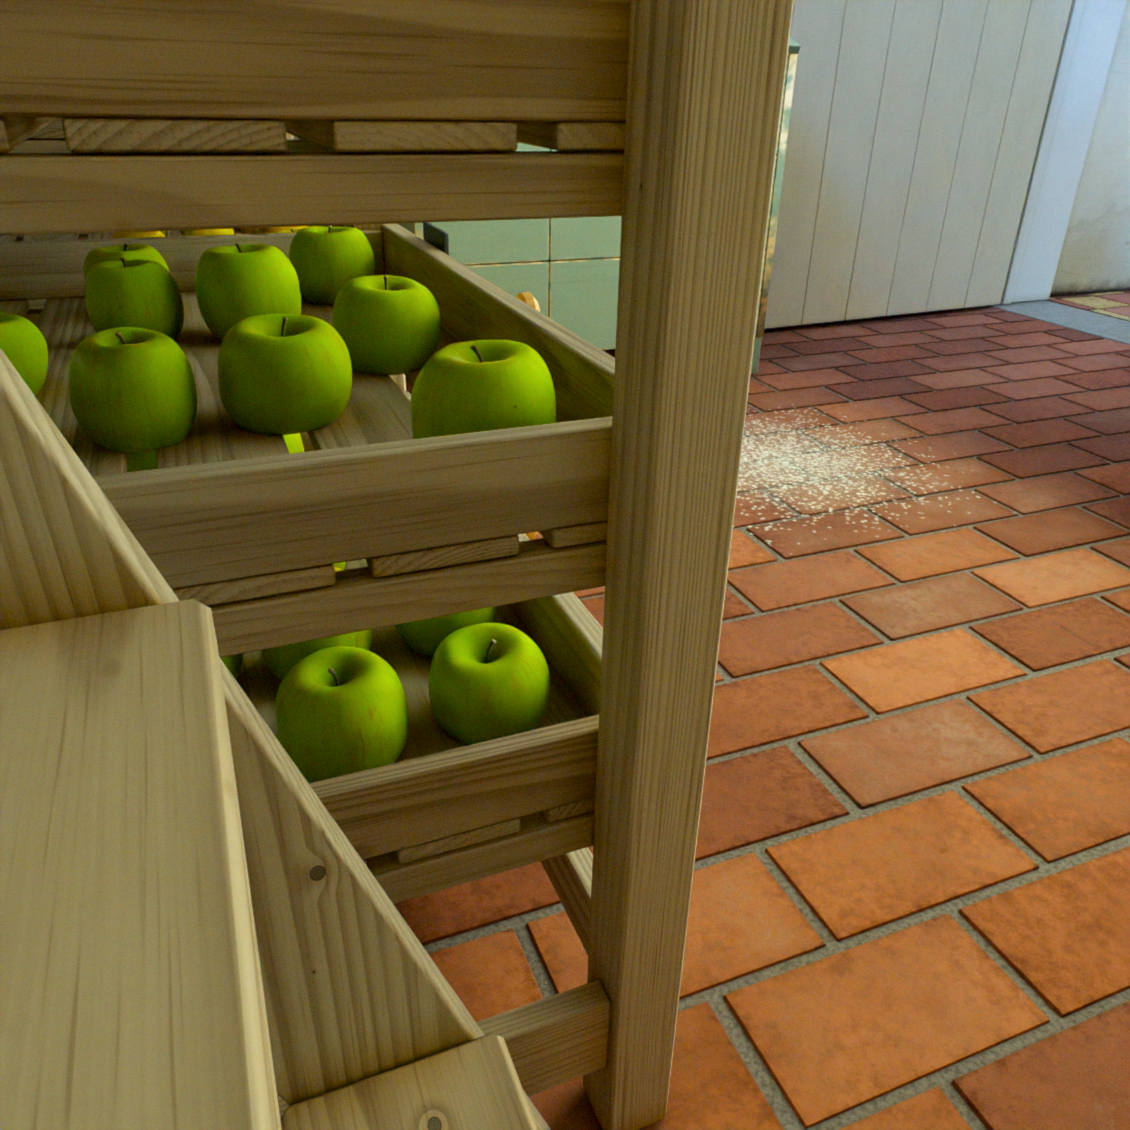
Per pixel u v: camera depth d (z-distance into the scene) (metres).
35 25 0.280
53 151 0.887
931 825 0.860
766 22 0.316
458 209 0.347
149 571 0.271
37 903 0.168
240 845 0.186
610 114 0.356
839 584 1.268
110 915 0.166
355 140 0.326
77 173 0.297
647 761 0.454
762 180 0.342
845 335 2.515
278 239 0.876
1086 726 0.998
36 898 0.169
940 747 0.961
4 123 0.289
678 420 0.374
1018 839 0.851
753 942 0.740
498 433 0.406
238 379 0.514
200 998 0.151
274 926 0.335
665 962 0.534
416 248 0.800
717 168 0.333
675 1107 0.620
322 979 0.355
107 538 0.252
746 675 1.074
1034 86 2.545
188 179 0.310
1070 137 2.736
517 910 0.763
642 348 0.371
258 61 0.305
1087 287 3.068
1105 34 2.625
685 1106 0.621
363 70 0.318
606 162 0.361
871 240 2.532
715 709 1.010
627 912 0.501
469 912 0.760
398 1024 0.383
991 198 2.651
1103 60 2.661
